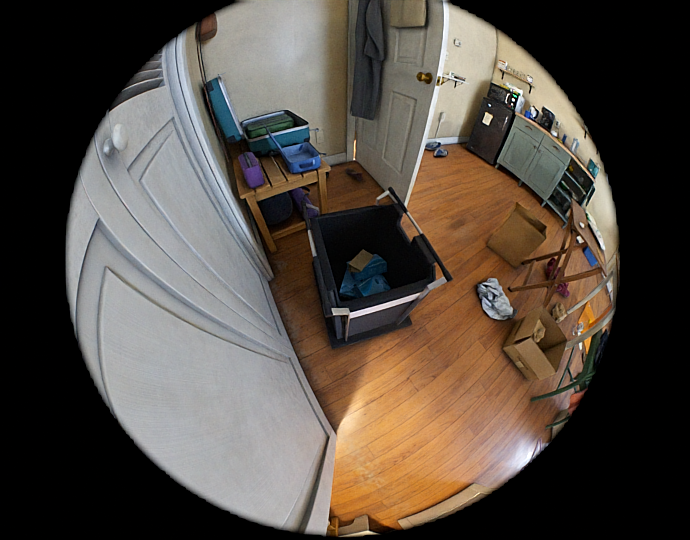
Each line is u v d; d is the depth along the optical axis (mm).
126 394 57
